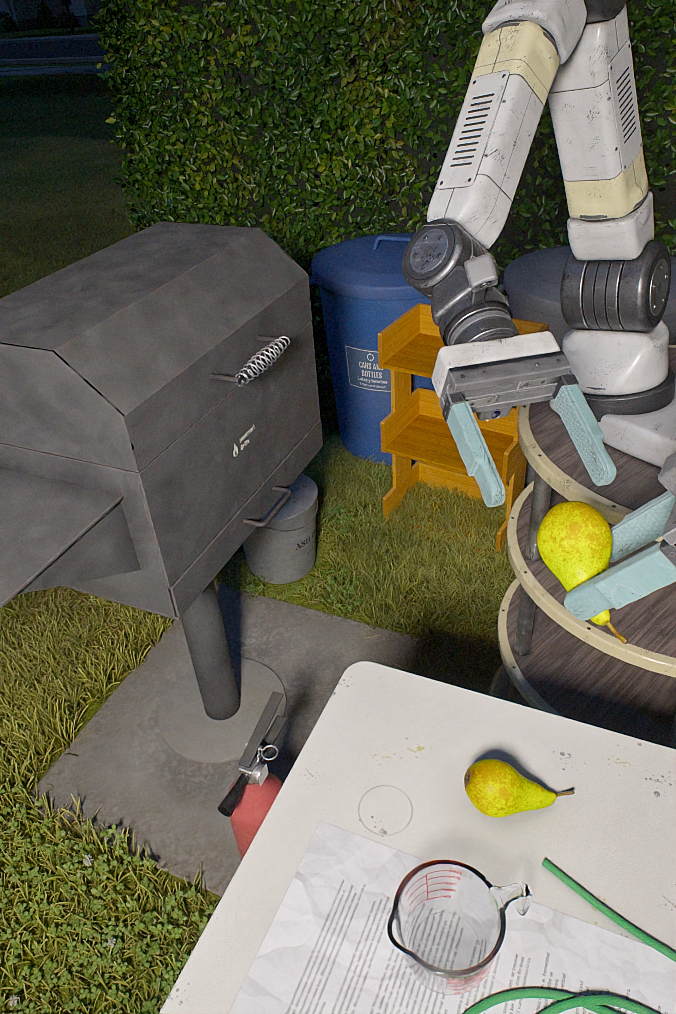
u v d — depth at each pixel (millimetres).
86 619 2105
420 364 2038
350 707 905
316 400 1498
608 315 996
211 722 1782
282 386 1346
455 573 2148
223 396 1164
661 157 2319
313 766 841
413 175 2633
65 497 1047
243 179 2933
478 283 616
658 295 993
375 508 2404
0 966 1362
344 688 930
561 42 719
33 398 1001
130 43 2785
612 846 745
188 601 1184
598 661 1319
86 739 1776
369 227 2802
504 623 1409
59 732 1723
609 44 782
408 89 2445
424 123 2509
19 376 987
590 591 533
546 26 702
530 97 714
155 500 1049
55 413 1001
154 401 1002
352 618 2064
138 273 1166
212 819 1586
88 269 1198
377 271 2290
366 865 744
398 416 2244
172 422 1050
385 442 2214
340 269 2339
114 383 966
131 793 1649
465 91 2444
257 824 1282
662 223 2413
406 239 2384
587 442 626
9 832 1558
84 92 12921
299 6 2459
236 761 1700
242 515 1296
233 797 1221
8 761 1748
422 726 876
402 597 2033
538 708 1254
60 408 990
